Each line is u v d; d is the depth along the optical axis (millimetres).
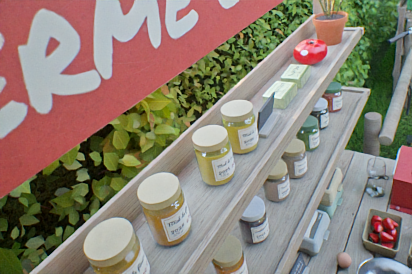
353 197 1292
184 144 687
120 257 423
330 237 1159
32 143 358
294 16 1895
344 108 1225
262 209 758
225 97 798
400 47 3073
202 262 493
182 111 1260
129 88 460
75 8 380
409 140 2197
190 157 710
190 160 711
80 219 958
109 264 420
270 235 806
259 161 669
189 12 545
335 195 1186
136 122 897
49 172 705
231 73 1596
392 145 2692
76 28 384
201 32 578
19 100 342
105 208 539
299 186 928
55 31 363
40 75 356
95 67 411
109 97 434
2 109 329
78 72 393
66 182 876
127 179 931
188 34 550
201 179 656
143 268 459
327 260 1087
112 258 417
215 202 594
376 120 1658
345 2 2357
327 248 1125
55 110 375
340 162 1478
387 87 3430
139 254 451
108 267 435
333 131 1117
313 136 1020
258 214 748
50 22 358
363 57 3100
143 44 472
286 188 877
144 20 467
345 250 1105
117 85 443
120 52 440
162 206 489
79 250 505
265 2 761
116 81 441
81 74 396
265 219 774
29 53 344
